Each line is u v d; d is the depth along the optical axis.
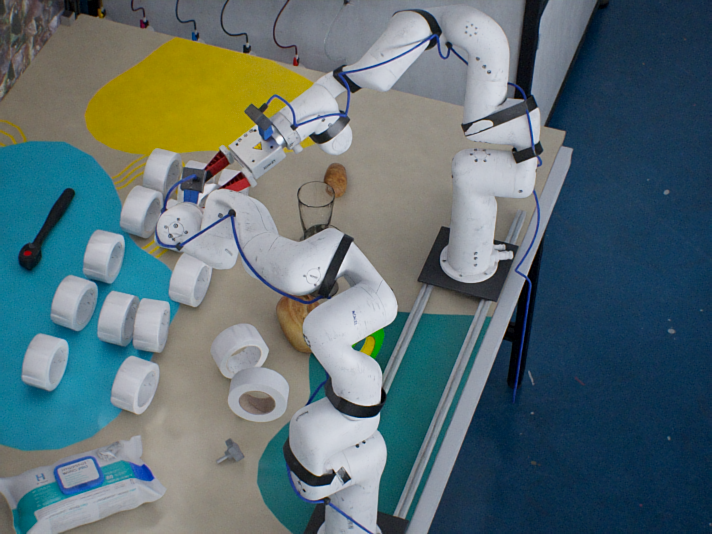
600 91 5.693
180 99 4.212
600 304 5.017
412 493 3.375
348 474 3.039
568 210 5.290
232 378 3.486
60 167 4.029
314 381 3.595
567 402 4.754
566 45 5.401
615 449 4.644
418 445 3.485
